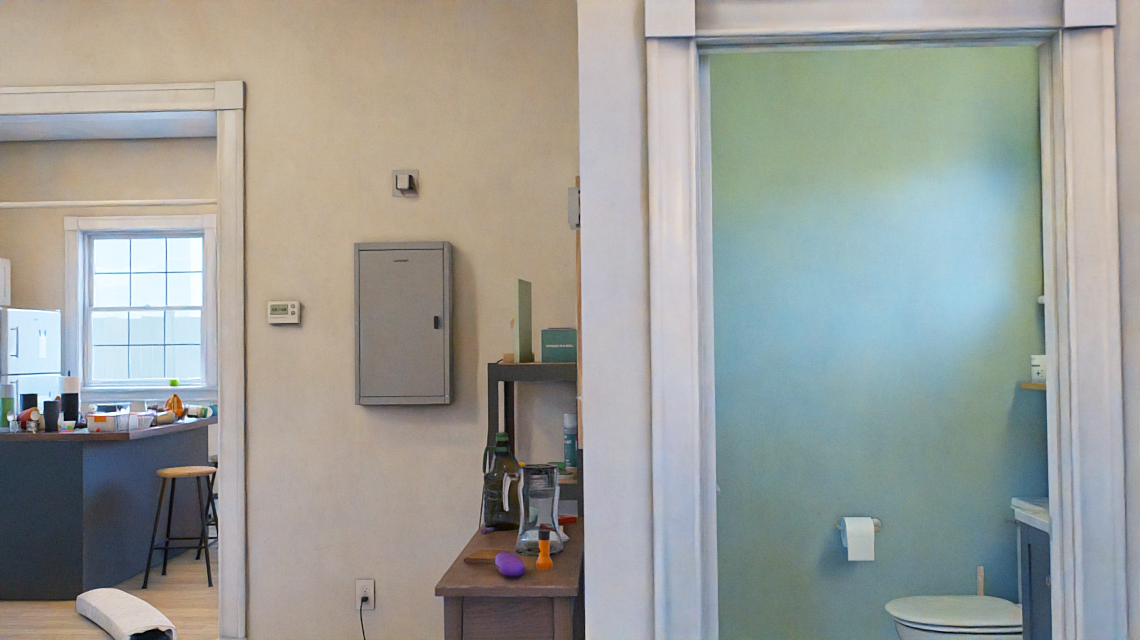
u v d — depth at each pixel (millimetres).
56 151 8835
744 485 4054
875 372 4041
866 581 4024
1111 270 2325
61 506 5804
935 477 4022
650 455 2382
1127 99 2353
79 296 8805
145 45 4203
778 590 4038
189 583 6183
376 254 4041
